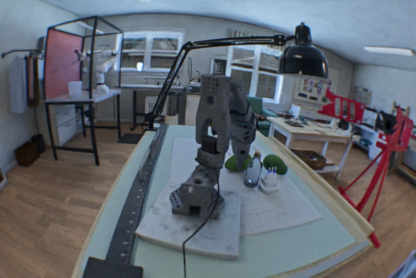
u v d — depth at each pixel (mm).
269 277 200
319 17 2079
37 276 393
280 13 2428
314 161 2016
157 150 572
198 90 3316
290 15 2395
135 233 240
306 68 428
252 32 3362
